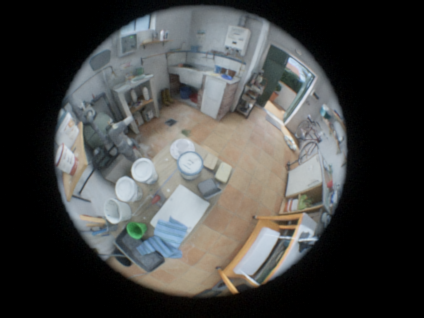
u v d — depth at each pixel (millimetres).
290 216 484
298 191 907
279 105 3287
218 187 522
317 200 602
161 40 758
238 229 961
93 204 314
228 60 1261
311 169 814
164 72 1527
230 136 1735
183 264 628
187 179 502
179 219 398
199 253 754
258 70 1742
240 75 1386
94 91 603
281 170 1500
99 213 312
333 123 571
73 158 161
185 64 1648
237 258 585
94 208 297
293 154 1789
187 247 791
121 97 873
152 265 202
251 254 543
